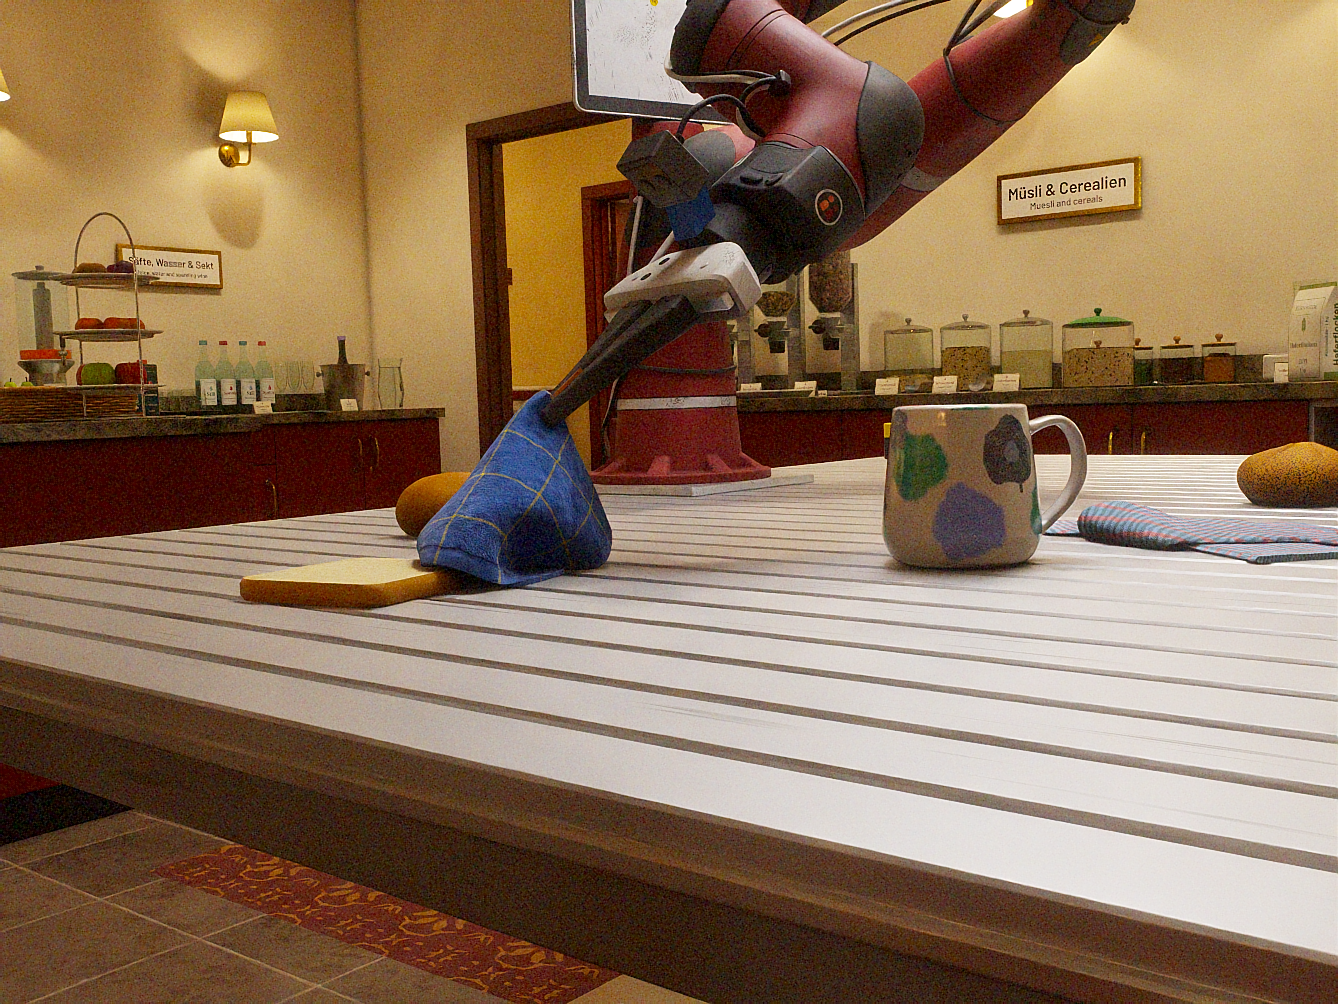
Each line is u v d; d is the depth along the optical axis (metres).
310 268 5.926
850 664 0.506
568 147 7.511
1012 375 3.937
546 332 7.731
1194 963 0.254
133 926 2.391
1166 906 0.263
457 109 5.728
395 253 6.050
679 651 0.543
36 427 2.884
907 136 0.926
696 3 0.957
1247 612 0.591
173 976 2.173
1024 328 4.233
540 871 0.379
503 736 0.414
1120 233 4.021
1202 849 0.294
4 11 4.860
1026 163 4.185
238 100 5.405
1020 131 4.188
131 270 3.215
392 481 5.517
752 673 0.496
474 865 0.397
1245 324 3.822
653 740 0.410
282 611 0.686
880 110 0.912
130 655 0.574
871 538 0.937
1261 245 3.778
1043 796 0.336
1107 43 3.999
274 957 2.235
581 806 0.357
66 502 2.960
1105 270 4.058
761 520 1.104
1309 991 0.241
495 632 0.611
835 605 0.647
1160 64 3.909
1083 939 0.268
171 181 5.392
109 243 5.193
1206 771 0.356
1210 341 3.885
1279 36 3.705
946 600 0.652
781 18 0.943
